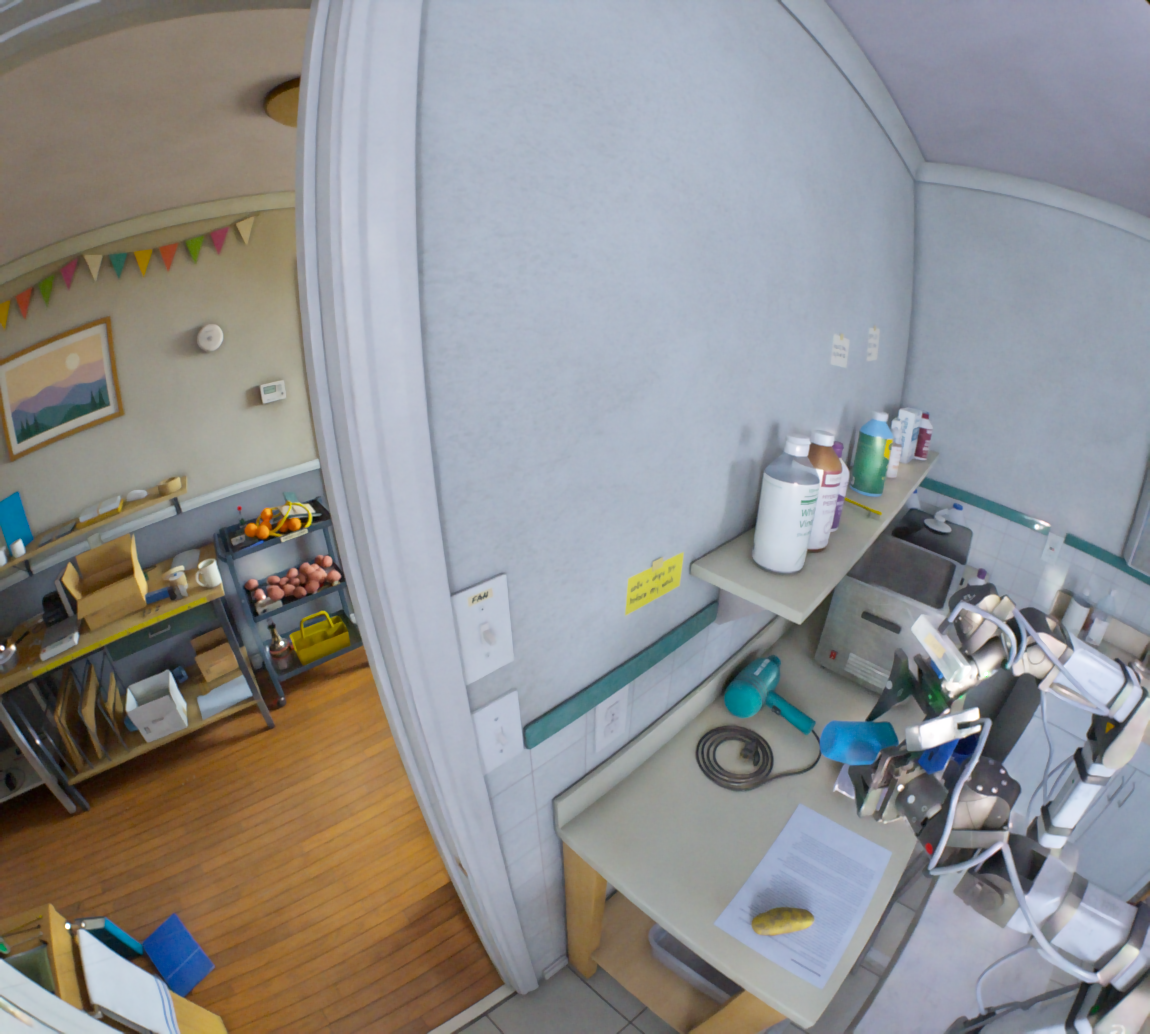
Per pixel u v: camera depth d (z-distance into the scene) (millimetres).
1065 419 1078
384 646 465
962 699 948
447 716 502
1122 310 732
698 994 880
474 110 289
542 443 480
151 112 535
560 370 461
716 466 724
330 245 276
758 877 656
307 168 261
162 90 472
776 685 1000
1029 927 197
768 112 520
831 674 1086
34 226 671
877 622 936
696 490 707
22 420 1120
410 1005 1029
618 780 845
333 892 1353
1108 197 536
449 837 618
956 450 1475
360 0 170
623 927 1073
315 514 2136
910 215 1181
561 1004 1071
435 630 450
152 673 1949
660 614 758
